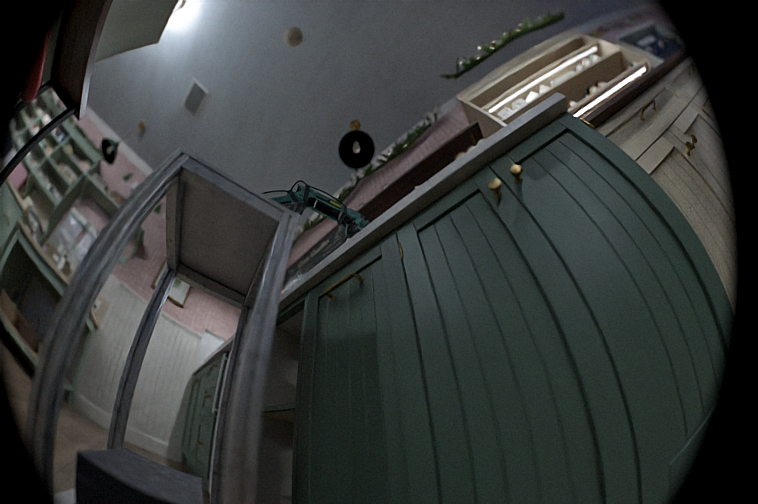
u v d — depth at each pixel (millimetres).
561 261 289
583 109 625
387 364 451
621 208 211
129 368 331
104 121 1215
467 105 1291
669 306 95
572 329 228
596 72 595
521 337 293
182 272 581
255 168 2253
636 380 113
